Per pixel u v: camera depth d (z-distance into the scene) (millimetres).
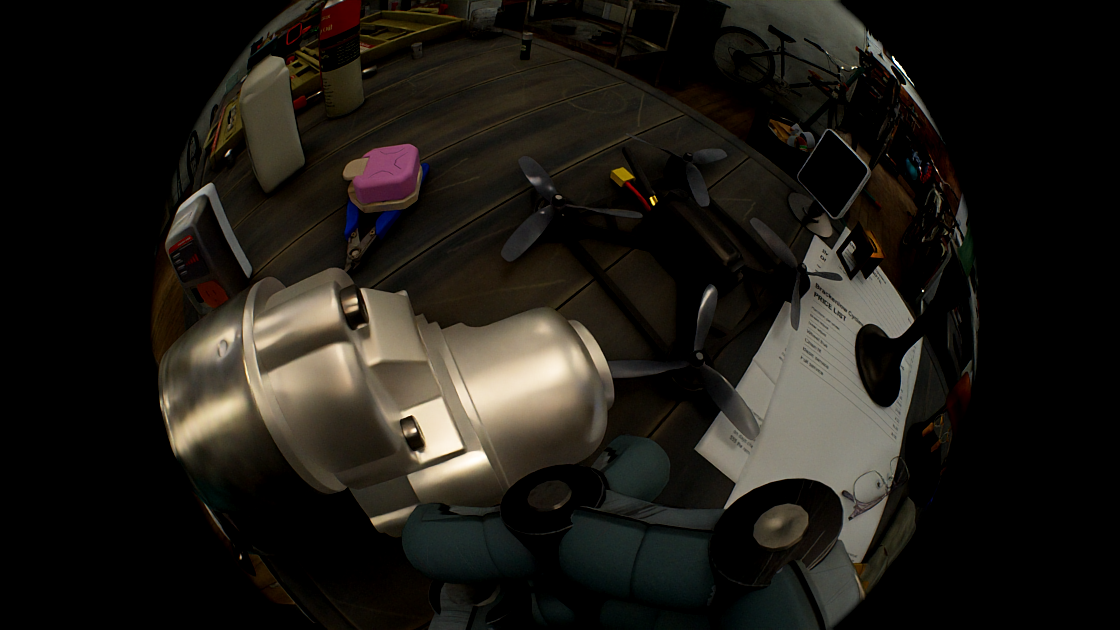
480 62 480
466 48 515
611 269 300
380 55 476
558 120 403
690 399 253
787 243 351
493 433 146
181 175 1267
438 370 145
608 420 240
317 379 74
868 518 202
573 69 490
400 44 487
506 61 487
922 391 282
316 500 119
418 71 458
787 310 305
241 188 310
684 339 269
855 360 287
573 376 158
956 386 159
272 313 70
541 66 485
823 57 1962
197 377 56
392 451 93
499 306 272
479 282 280
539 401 153
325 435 76
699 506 215
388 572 168
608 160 372
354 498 126
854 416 256
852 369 281
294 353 72
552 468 51
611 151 382
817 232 371
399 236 293
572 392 157
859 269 324
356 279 268
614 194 336
